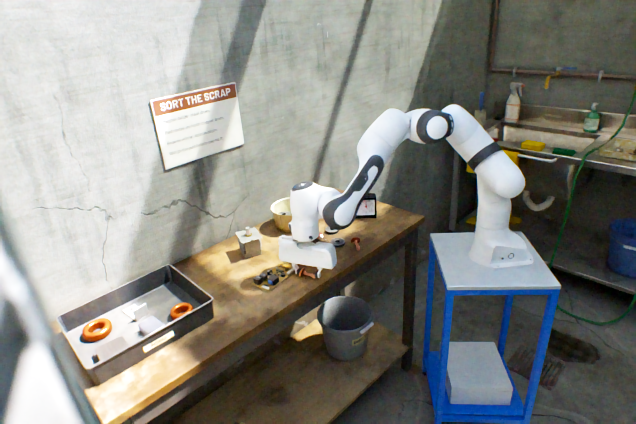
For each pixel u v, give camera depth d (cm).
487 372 175.8
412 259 182.6
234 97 157.3
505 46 277.3
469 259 156.8
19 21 107.2
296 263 142.1
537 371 155.4
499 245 147.9
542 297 252.9
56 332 31.3
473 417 170.6
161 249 153.7
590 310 239.1
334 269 146.5
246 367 201.9
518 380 200.5
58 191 124.5
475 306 251.1
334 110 196.8
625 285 223.3
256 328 123.6
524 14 262.2
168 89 139.6
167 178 147.9
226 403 182.7
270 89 168.3
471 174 270.9
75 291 135.9
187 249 161.4
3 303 27.8
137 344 111.5
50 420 32.7
